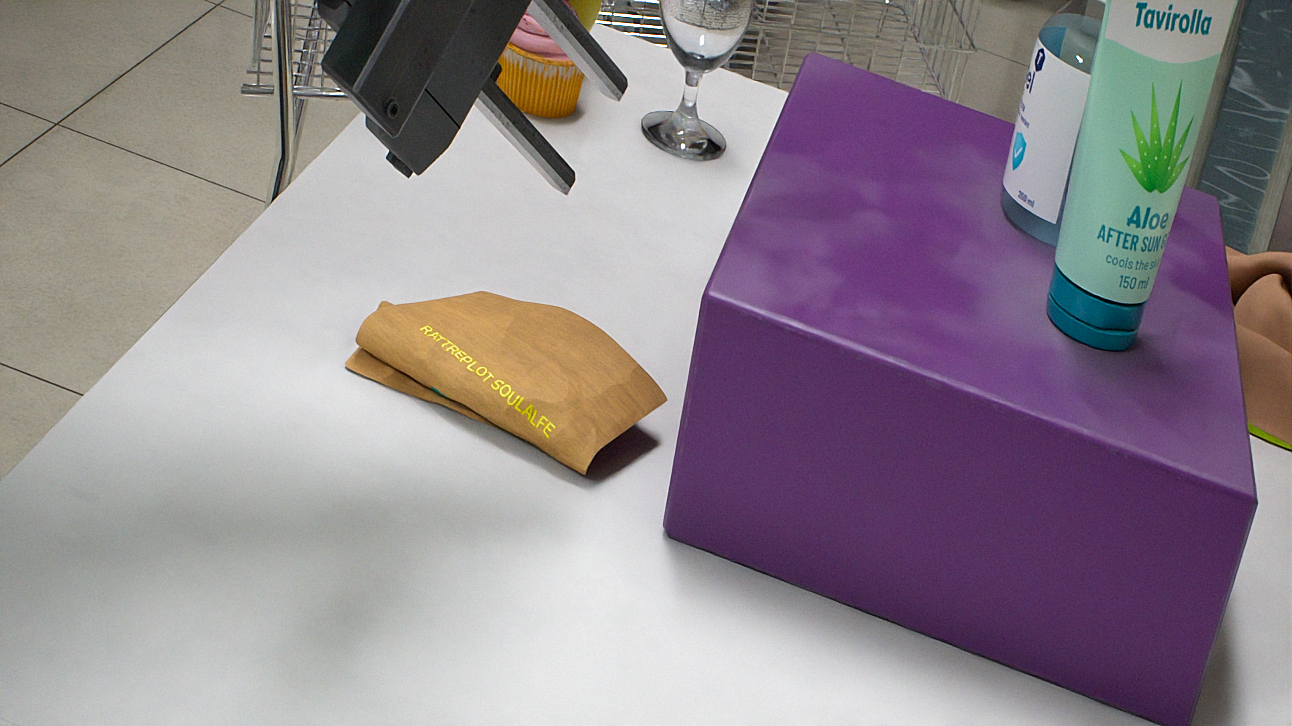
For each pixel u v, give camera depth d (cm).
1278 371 111.4
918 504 82.9
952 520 82.9
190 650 71.8
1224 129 322.1
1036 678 85.2
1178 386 86.4
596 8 126.5
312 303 94.5
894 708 80.6
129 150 293.0
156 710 68.8
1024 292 90.2
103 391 83.8
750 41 406.3
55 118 294.9
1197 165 325.1
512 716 73.7
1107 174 84.0
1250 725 86.7
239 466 82.0
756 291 82.7
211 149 300.5
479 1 77.2
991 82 426.7
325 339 92.2
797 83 104.7
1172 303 93.8
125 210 277.9
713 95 131.1
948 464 82.0
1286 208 411.9
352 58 69.7
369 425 87.2
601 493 87.8
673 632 80.7
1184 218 103.7
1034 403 81.2
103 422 81.9
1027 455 81.1
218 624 73.4
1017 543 82.7
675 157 120.9
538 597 80.2
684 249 110.6
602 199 113.1
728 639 81.4
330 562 78.3
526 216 108.6
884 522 83.6
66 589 72.7
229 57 329.8
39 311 250.7
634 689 77.0
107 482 78.7
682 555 85.5
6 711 66.7
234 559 76.8
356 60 69.5
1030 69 94.8
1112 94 82.9
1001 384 81.8
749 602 84.0
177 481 80.0
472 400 88.8
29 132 289.1
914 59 207.6
